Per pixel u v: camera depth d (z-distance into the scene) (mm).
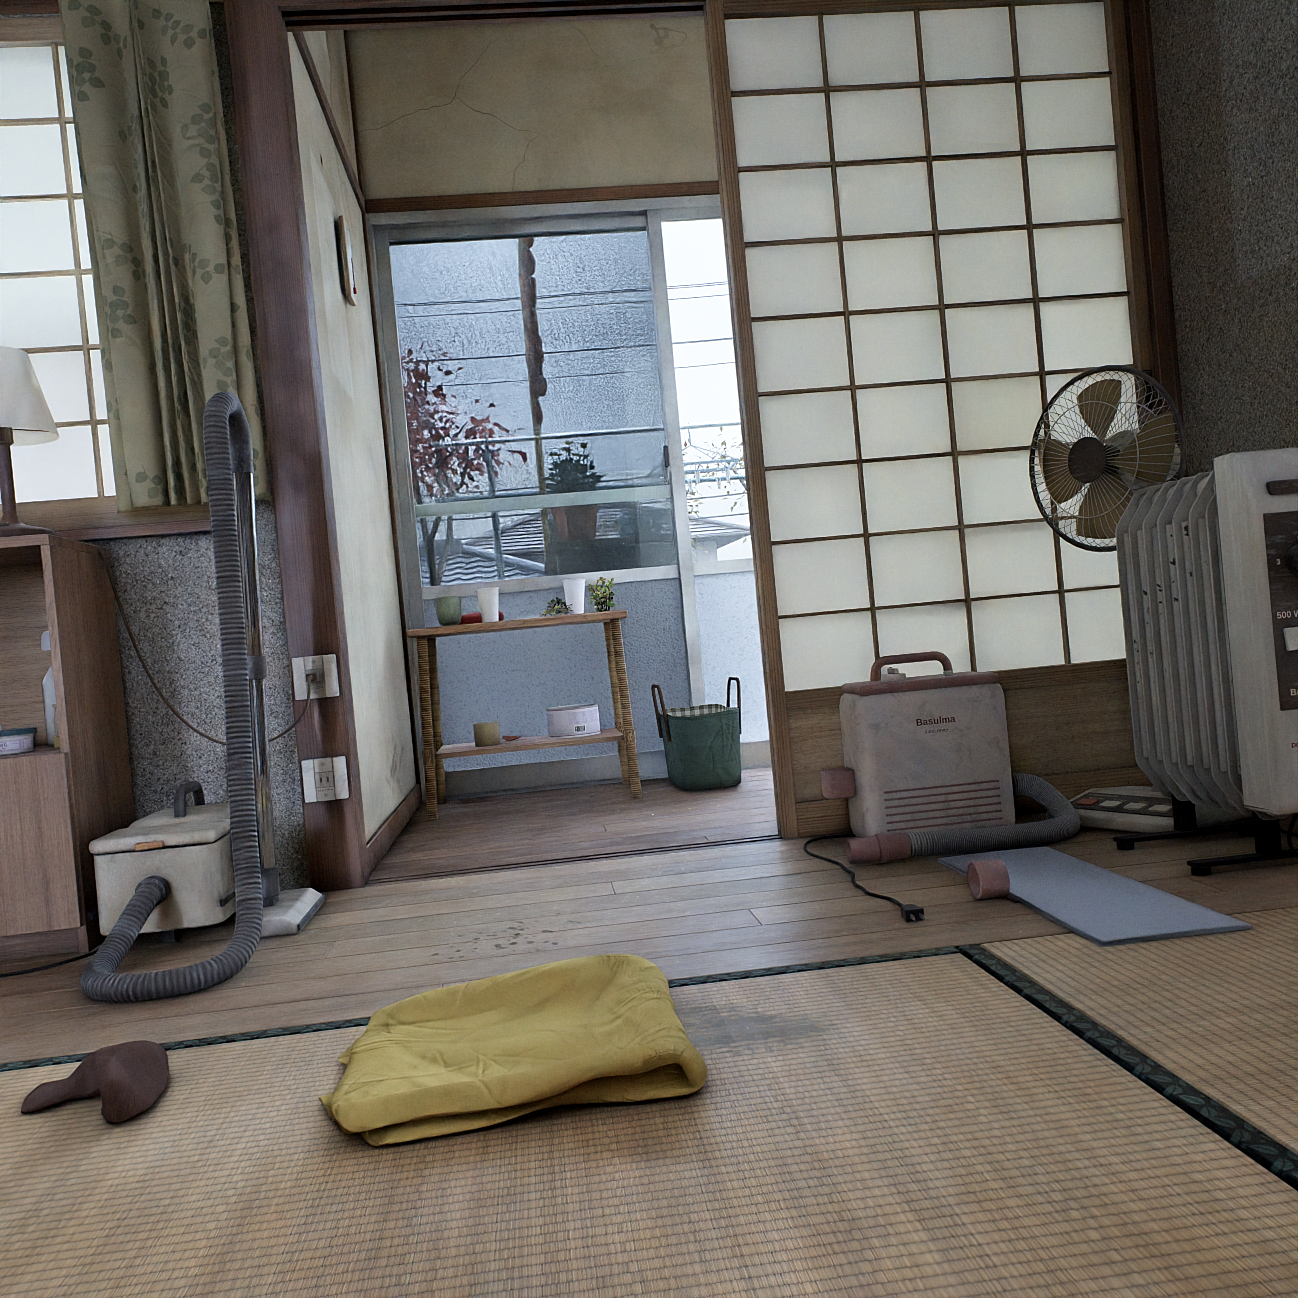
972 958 1493
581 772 3742
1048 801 2271
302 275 2330
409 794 3360
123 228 2190
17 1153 1149
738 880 2082
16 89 2310
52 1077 1365
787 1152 990
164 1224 968
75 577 2088
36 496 2313
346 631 2521
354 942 1882
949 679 2216
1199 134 2365
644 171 3715
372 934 1928
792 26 2473
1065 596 2531
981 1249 815
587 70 3698
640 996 1328
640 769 3761
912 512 2498
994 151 2516
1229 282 2311
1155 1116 996
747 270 2464
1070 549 2532
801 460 2475
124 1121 1205
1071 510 2532
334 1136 1114
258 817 2072
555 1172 993
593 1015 1344
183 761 2320
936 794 2203
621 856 2431
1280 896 1652
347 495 2729
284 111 2327
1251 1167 896
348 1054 1313
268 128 2324
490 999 1407
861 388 2480
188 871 1961
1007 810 2220
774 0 2442
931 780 2203
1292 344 2145
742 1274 810
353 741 2394
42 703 2258
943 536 2505
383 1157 1056
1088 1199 869
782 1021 1317
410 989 1583
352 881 2339
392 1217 941
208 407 1904
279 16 2342
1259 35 2163
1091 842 2129
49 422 2073
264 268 2323
